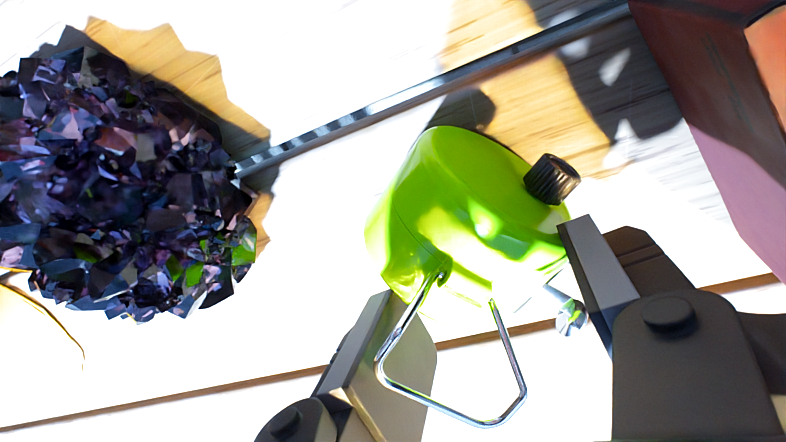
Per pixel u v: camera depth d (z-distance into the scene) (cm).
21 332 19.1
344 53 11.5
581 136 11.6
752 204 9.3
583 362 15.7
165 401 22.4
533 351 15.9
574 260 7.1
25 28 12.7
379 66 11.6
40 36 12.8
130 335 19.6
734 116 7.5
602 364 15.6
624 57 10.4
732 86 6.8
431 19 10.7
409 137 12.5
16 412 25.5
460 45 10.9
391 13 10.8
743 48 5.7
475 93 11.5
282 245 15.3
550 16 10.3
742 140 7.8
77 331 20.2
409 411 8.3
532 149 12.0
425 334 10.4
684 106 10.0
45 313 19.7
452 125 12.1
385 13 10.9
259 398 20.4
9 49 13.2
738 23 5.7
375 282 15.4
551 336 15.4
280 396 20.0
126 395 22.3
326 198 14.0
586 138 11.6
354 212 14.1
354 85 11.9
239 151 13.6
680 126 11.0
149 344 19.7
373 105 87.6
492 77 11.3
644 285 6.2
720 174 10.4
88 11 12.1
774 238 9.2
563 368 16.0
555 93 11.2
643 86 10.7
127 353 20.3
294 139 94.5
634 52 10.4
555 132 11.7
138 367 20.8
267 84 12.3
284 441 6.2
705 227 12.3
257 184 14.2
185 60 12.4
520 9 10.3
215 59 12.2
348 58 11.6
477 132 12.0
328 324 16.9
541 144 11.9
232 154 13.7
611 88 10.9
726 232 12.2
